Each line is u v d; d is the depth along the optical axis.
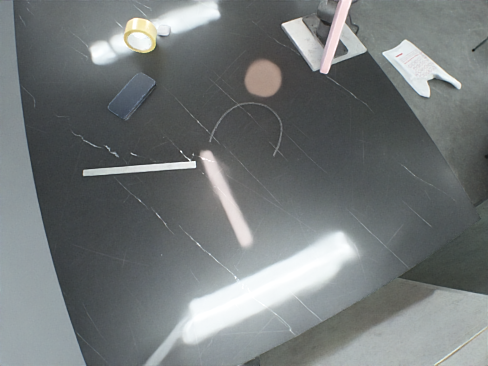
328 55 0.458
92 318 0.584
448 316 0.496
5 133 0.636
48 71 0.797
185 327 0.581
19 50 0.830
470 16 1.899
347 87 0.762
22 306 0.468
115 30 0.840
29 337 0.446
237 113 0.738
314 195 0.669
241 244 0.636
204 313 0.590
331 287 0.604
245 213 0.658
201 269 0.620
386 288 0.821
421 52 1.733
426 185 0.673
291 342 0.763
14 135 0.672
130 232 0.645
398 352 0.472
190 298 0.600
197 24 0.838
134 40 0.785
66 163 0.700
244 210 0.660
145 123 0.732
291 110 0.739
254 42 0.812
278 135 0.717
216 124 0.728
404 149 0.704
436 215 0.649
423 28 1.840
